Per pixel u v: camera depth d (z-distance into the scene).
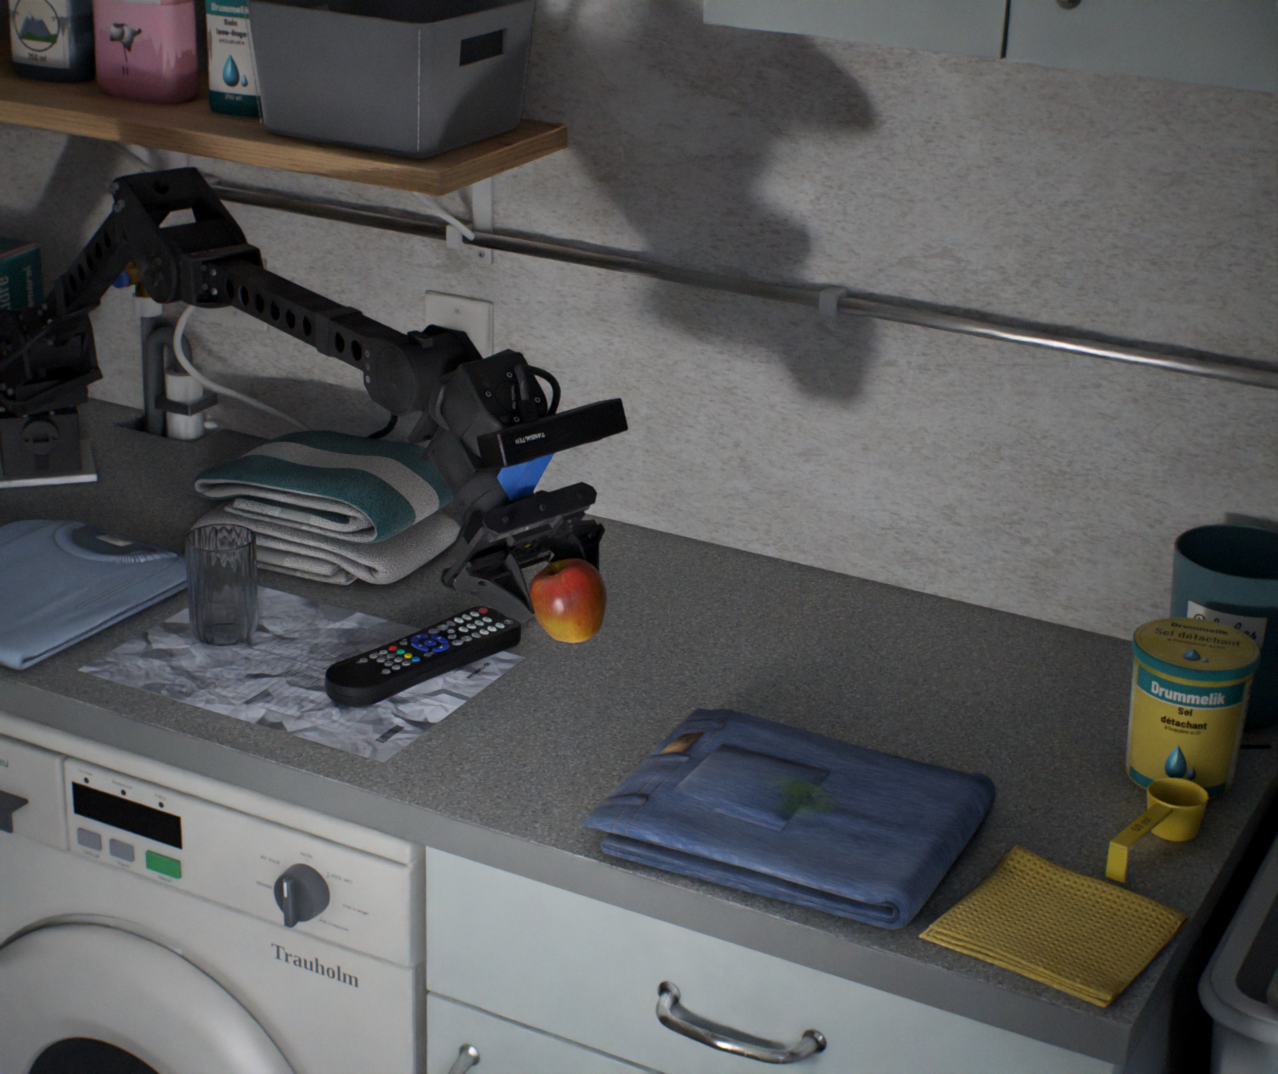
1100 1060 1.641
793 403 2.275
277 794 1.917
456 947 1.912
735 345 2.285
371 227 2.455
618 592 2.251
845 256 2.195
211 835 1.993
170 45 2.300
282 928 1.995
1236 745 1.888
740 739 1.899
